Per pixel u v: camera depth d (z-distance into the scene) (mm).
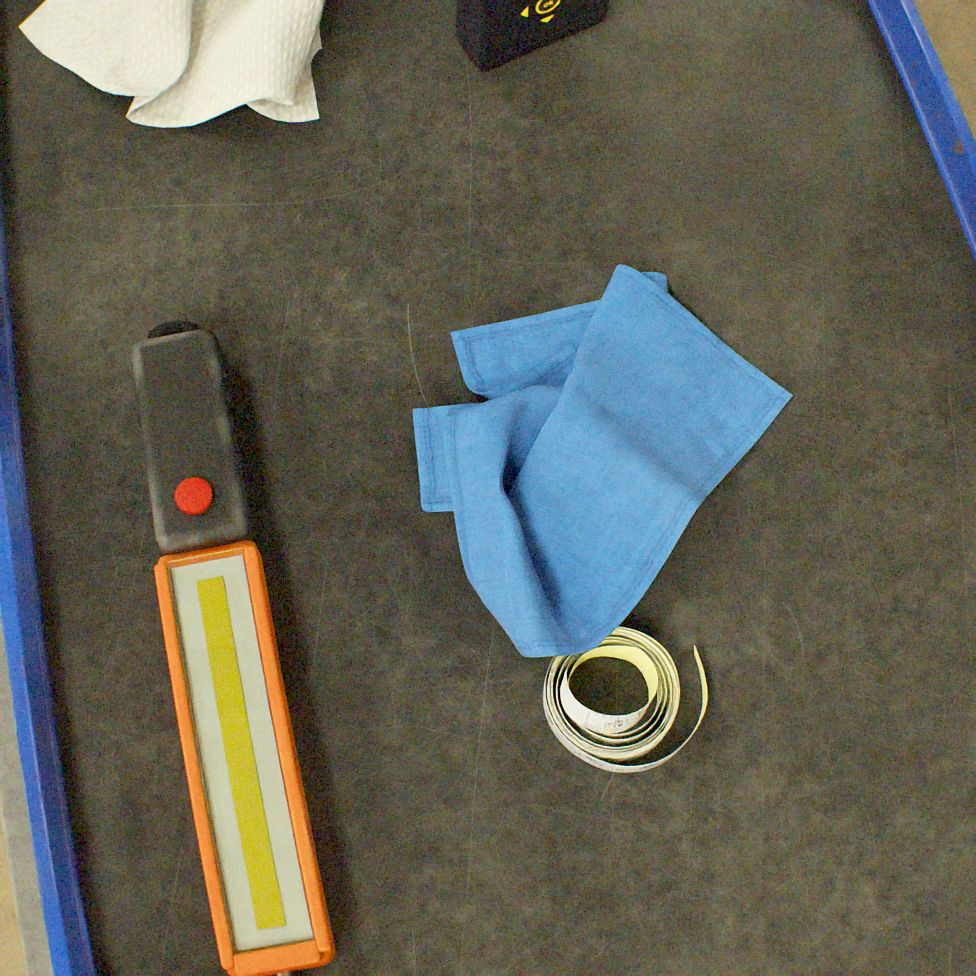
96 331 716
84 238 735
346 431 700
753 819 639
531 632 631
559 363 706
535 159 756
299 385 708
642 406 690
